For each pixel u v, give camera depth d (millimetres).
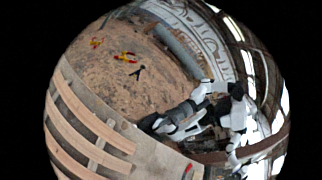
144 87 1515
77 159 102
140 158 291
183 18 2743
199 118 685
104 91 858
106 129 201
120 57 1055
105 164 164
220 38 3567
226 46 4076
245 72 4203
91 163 130
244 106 370
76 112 122
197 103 409
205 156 1005
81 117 137
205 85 542
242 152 644
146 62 1760
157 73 2020
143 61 1673
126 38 1274
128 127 291
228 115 491
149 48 2094
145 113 1391
